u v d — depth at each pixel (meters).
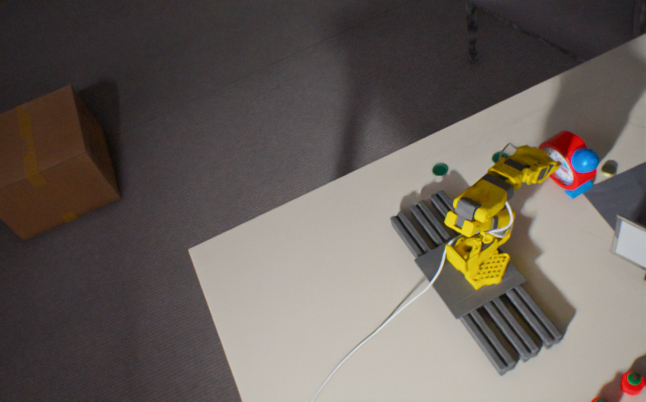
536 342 1.225
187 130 2.822
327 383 1.267
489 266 1.275
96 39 3.337
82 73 3.203
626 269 1.269
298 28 3.048
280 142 2.667
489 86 2.599
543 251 1.327
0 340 2.407
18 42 3.470
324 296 1.375
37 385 2.266
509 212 1.192
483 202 1.216
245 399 1.284
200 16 3.260
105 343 2.304
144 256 2.485
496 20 2.800
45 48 3.387
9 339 2.401
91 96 3.089
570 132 1.342
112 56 3.228
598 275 1.274
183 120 2.862
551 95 1.550
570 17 2.119
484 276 1.266
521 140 1.494
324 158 2.570
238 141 2.720
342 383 1.260
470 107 2.559
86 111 2.758
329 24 3.017
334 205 1.503
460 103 2.581
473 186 1.161
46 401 2.224
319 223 1.483
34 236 2.658
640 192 1.355
